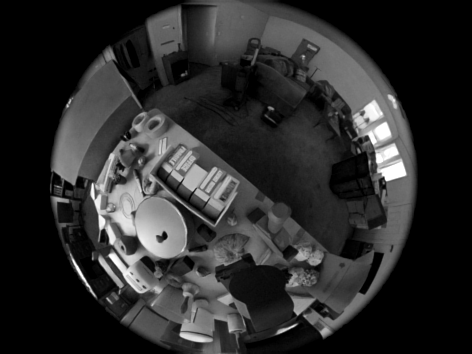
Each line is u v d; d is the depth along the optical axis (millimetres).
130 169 325
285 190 1213
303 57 1017
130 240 232
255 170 1208
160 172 290
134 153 319
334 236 1192
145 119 339
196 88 1419
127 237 230
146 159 348
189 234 256
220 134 1247
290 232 370
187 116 1248
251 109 1432
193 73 1573
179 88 1386
